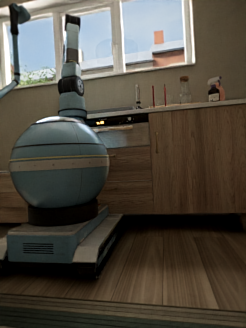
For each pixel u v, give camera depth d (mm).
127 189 1583
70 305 797
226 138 1445
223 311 721
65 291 895
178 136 1507
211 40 1899
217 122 1455
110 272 1028
